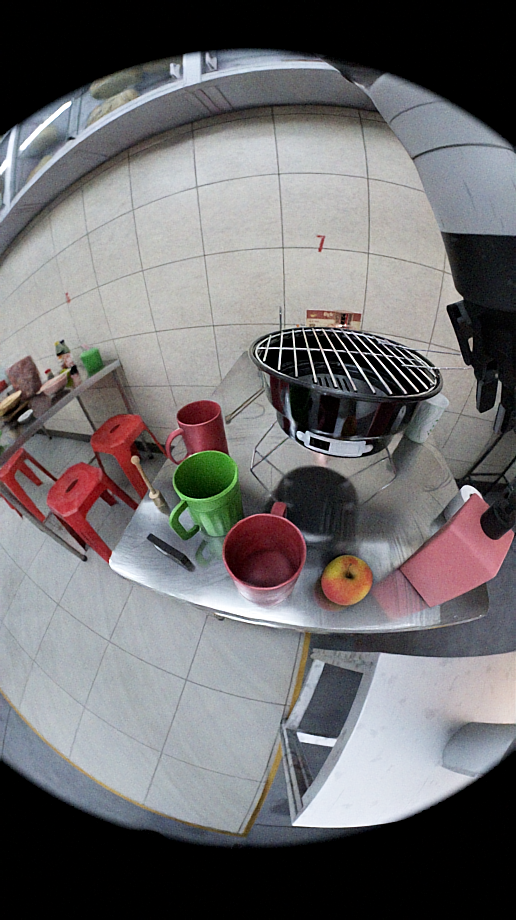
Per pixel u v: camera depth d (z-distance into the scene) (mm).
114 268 732
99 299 850
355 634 539
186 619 786
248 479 393
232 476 316
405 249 485
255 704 510
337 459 414
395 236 466
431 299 571
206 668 628
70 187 381
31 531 1068
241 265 682
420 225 399
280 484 380
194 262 696
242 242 618
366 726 138
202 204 521
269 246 614
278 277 690
